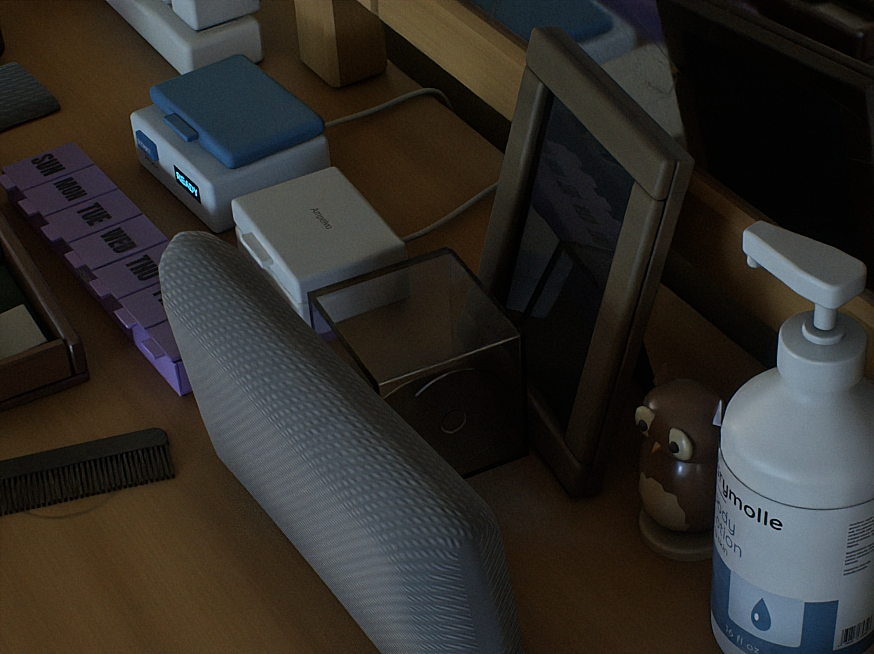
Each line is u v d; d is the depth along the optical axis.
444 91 1.229
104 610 0.822
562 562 0.830
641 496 0.821
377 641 0.785
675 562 0.826
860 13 0.712
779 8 0.756
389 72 1.178
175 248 0.826
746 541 0.724
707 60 0.815
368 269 0.962
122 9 1.242
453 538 0.673
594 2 0.880
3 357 0.950
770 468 0.696
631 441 0.891
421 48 1.046
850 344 0.683
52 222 1.023
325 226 0.981
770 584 0.728
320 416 0.733
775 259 0.678
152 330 0.941
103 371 0.955
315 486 0.745
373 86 1.165
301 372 0.752
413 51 1.248
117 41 1.229
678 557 0.826
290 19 1.240
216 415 0.849
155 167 1.085
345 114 1.141
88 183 1.052
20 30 1.248
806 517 0.699
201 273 0.810
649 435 0.796
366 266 0.960
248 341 0.775
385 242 0.967
